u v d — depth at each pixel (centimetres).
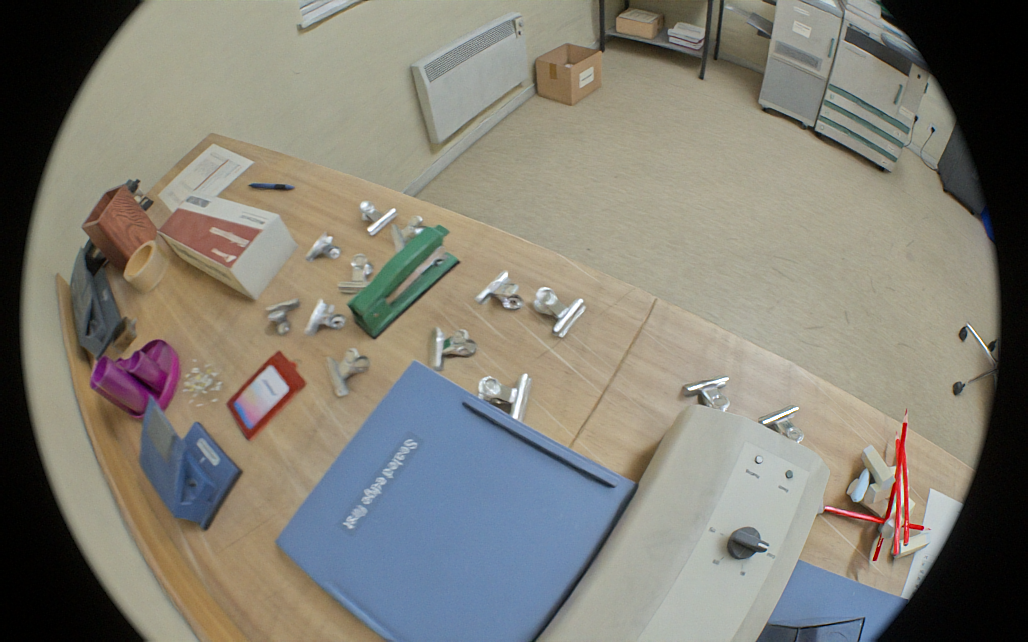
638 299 51.8
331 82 130.0
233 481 42.6
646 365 47.1
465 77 175.9
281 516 40.9
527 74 214.4
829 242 162.5
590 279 54.0
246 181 76.9
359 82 140.4
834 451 38.1
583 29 251.8
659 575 26.6
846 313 142.3
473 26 172.0
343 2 110.4
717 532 27.4
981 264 144.1
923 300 139.3
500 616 30.8
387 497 37.5
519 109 232.8
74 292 57.8
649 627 24.2
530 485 37.1
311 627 33.7
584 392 46.2
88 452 38.2
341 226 64.2
